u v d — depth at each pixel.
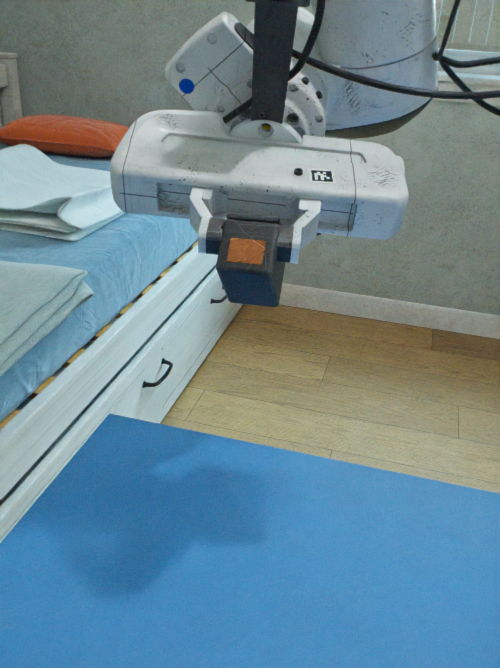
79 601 0.509
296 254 0.410
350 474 0.661
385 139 2.335
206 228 0.411
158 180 0.437
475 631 0.503
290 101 0.493
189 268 1.946
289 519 0.600
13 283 1.235
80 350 1.470
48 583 0.522
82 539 0.566
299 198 0.439
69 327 1.364
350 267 2.576
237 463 0.668
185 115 0.471
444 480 1.761
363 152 0.467
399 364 2.312
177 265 1.904
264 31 0.430
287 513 0.607
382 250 2.513
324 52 0.539
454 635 0.499
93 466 0.652
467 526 0.604
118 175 0.438
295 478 0.651
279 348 2.372
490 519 0.613
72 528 0.576
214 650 0.477
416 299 2.562
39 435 1.248
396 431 1.950
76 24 2.443
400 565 0.558
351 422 1.980
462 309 2.531
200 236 0.409
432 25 0.521
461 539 0.589
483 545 0.583
